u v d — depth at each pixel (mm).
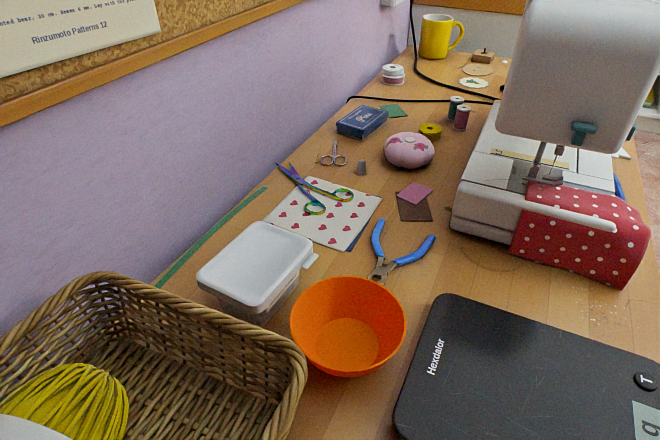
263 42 609
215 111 554
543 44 382
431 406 353
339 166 686
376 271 492
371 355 407
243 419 362
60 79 347
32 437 214
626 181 653
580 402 356
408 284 484
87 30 355
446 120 819
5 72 305
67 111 372
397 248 532
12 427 215
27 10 311
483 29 1162
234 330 342
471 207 514
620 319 446
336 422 360
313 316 427
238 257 430
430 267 506
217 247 533
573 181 518
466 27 1177
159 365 397
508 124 437
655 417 346
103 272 383
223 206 630
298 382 300
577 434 336
